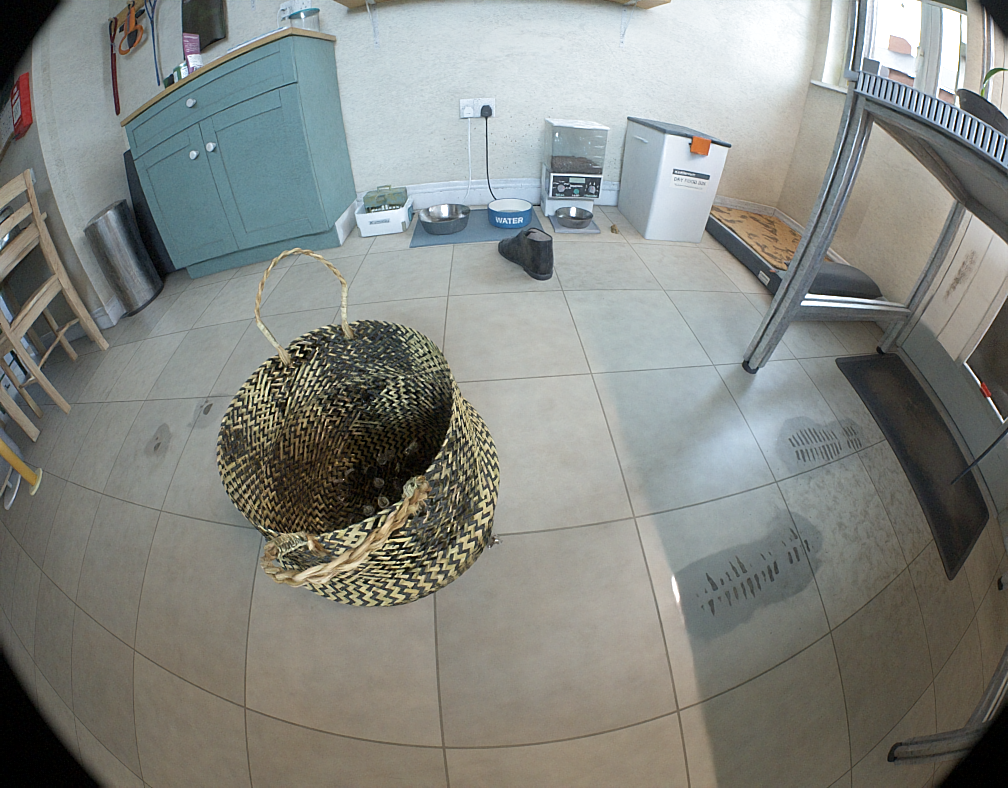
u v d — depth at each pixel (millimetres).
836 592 375
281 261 1156
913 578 329
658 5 758
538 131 1262
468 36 928
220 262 1120
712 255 1215
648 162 1107
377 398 551
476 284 991
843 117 322
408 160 1290
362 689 320
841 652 292
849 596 361
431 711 311
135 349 799
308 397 454
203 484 508
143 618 275
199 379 709
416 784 223
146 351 791
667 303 952
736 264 1181
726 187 1470
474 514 366
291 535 202
